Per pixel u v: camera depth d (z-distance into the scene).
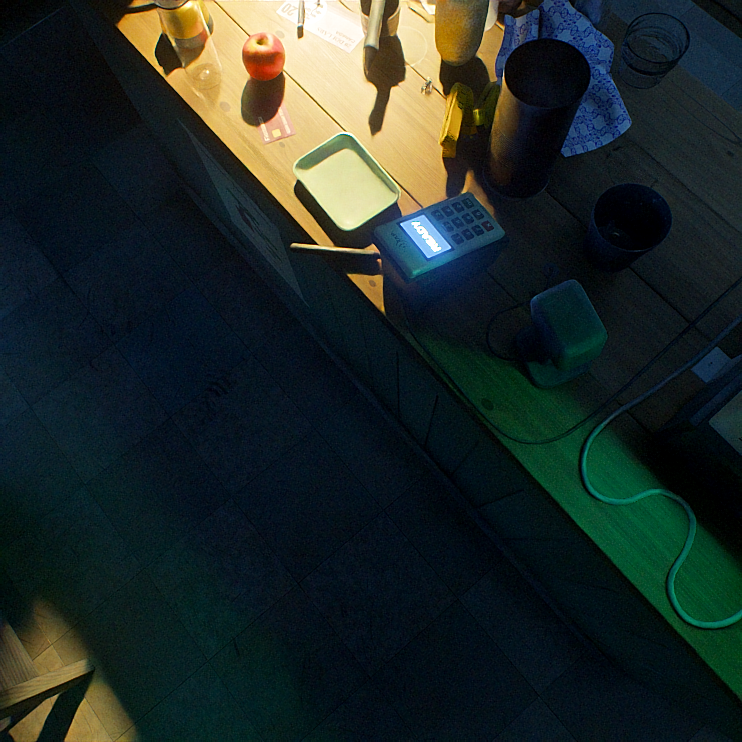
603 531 0.770
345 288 0.952
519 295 0.859
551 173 0.875
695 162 0.900
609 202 0.825
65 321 1.890
